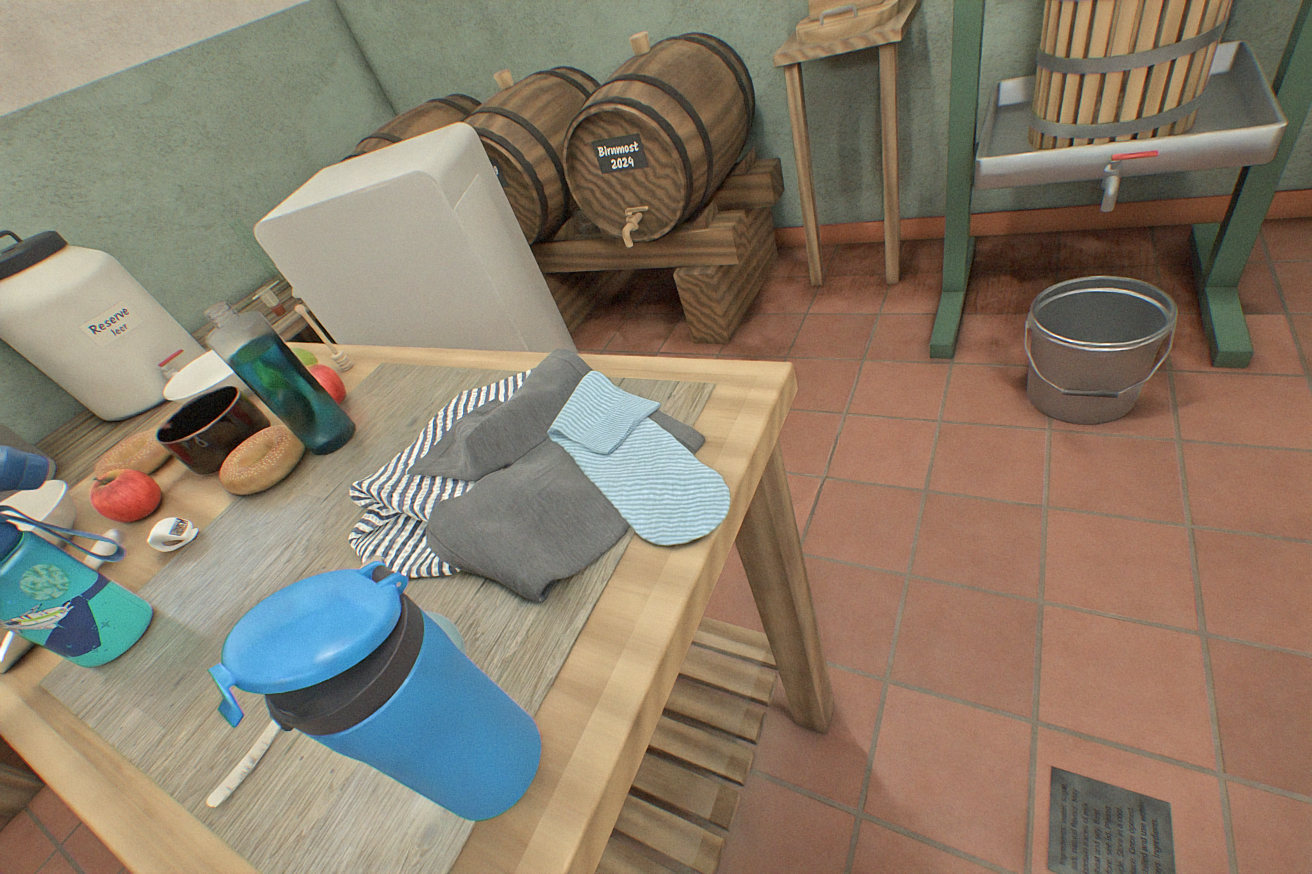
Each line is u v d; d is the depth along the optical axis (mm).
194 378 949
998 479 1370
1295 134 1267
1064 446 1381
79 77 1845
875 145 2020
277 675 243
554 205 2004
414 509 549
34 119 1772
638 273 2638
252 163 2283
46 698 573
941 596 1215
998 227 2035
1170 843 859
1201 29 1155
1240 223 1414
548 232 2102
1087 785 932
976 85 1435
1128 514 1223
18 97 1739
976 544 1273
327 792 415
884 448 1532
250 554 637
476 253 1513
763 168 2028
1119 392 1293
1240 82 1359
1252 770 891
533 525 508
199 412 824
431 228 1469
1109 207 1228
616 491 529
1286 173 1640
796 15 1848
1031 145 1456
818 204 2248
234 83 2203
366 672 273
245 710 488
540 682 428
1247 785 881
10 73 1720
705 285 1914
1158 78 1204
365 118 2650
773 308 2134
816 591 1304
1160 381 1432
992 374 1605
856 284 2090
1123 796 911
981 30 1364
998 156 1334
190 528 688
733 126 1817
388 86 2679
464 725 319
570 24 2152
